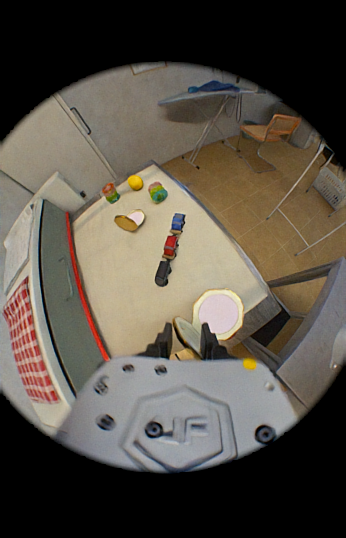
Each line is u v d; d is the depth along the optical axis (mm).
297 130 911
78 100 499
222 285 311
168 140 1316
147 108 846
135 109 816
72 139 531
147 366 60
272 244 1026
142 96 703
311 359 187
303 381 175
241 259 313
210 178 1366
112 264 404
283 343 796
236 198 1224
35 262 266
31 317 202
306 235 930
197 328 177
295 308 837
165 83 616
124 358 66
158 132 1166
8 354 213
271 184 1153
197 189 1367
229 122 1244
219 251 333
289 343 254
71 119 417
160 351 96
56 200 433
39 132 359
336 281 209
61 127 421
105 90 522
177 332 124
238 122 1196
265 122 1274
